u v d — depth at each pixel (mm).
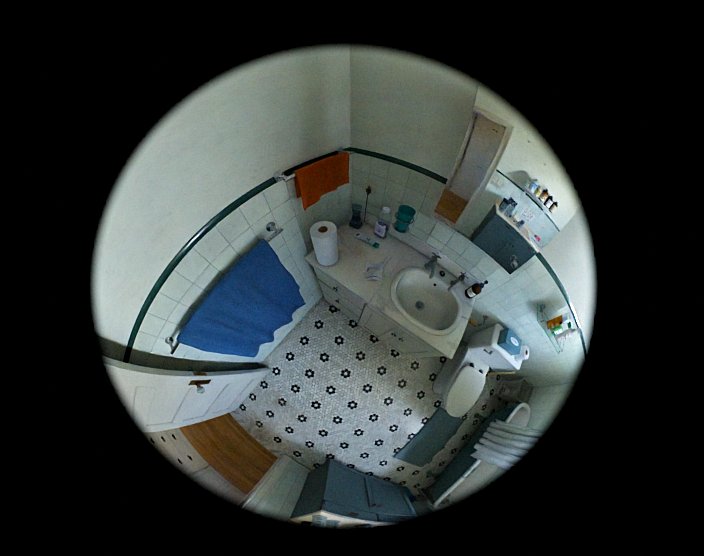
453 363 1170
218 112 129
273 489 333
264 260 605
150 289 263
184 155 160
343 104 365
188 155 170
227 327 617
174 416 322
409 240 905
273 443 955
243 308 670
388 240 960
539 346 506
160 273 287
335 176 603
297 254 916
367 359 1408
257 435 981
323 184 608
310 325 1562
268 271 667
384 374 1334
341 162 571
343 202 941
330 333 1526
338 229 1004
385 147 529
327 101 316
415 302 919
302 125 365
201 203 313
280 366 1372
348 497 347
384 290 810
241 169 349
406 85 187
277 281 766
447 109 209
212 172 275
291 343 1480
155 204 173
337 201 887
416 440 952
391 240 960
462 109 170
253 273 605
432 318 868
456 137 297
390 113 354
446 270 862
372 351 1440
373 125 449
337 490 417
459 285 815
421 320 866
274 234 586
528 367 676
